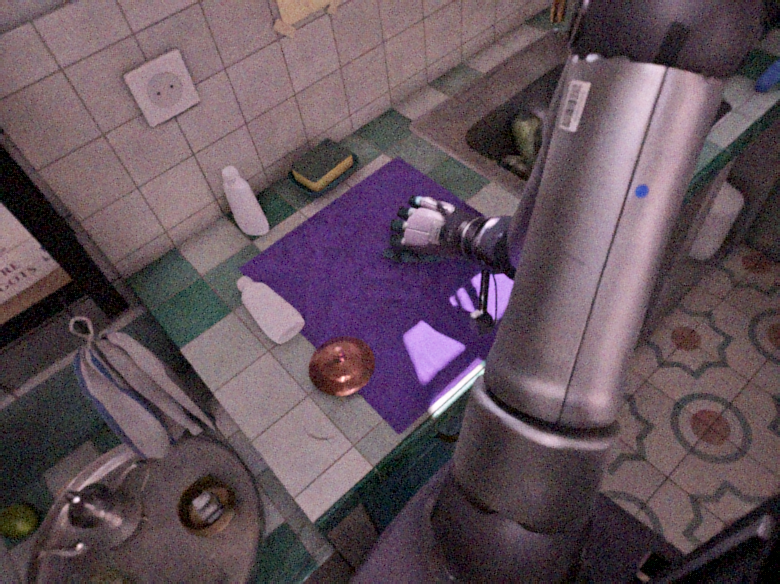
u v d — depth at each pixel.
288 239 0.958
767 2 1.096
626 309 0.340
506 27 1.234
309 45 0.923
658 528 1.423
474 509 0.389
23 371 0.929
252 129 0.943
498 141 1.157
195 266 0.946
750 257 1.865
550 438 0.352
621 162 0.314
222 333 0.860
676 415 1.585
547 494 0.363
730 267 1.850
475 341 0.803
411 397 0.764
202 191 0.947
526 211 0.539
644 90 0.302
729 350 1.681
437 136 1.068
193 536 0.981
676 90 0.299
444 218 0.753
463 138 1.057
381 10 0.980
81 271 0.676
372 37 1.001
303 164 0.996
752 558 0.257
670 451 1.530
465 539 0.387
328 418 0.760
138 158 0.837
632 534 0.511
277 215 0.995
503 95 1.118
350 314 0.854
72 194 0.802
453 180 0.998
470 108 1.106
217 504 0.968
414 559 0.518
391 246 0.924
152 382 0.792
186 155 0.888
